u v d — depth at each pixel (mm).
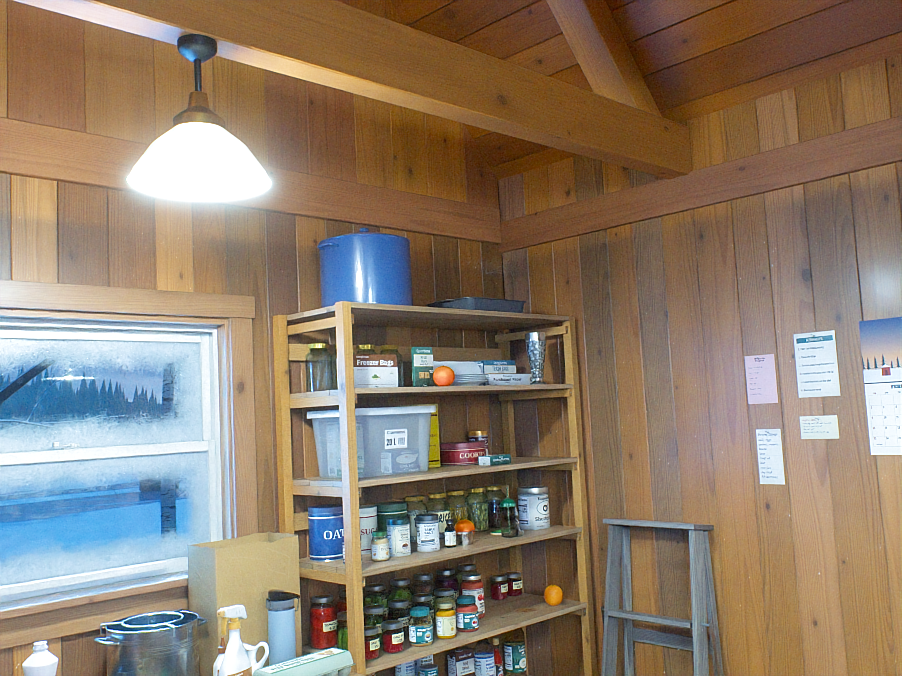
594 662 3501
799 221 2988
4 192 2531
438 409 3623
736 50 3035
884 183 2790
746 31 2973
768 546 3036
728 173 3157
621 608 3470
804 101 2986
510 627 3195
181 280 2886
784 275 3021
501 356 3886
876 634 2770
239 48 1985
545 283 3800
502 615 3358
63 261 2627
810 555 2929
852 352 2848
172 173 1996
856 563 2821
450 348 3672
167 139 1816
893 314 2760
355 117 3473
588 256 3635
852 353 2848
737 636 3110
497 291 3947
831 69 2909
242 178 2022
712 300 3217
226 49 1987
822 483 2907
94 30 2767
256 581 2689
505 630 3176
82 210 2683
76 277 2649
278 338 3076
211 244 2976
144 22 1835
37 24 2645
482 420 3796
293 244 3208
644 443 3413
